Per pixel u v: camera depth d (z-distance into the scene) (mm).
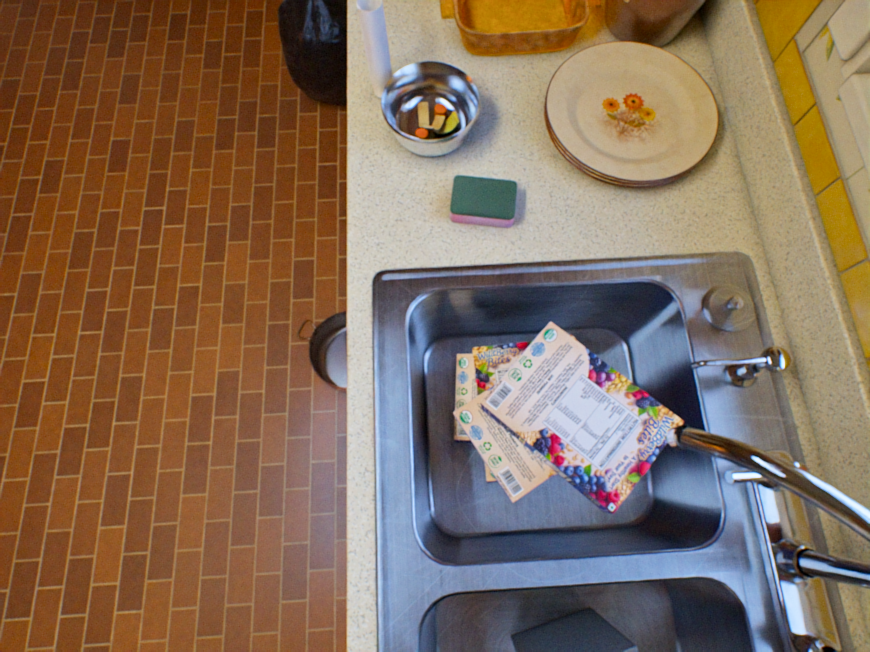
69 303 1691
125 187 1825
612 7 829
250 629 1407
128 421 1575
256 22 2060
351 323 718
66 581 1439
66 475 1526
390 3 897
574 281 737
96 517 1491
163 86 1961
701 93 799
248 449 1553
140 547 1468
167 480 1524
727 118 828
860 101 596
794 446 667
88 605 1422
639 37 841
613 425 612
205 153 1871
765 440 671
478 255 751
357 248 753
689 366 712
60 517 1490
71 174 1840
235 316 1681
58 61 1993
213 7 2082
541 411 625
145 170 1847
